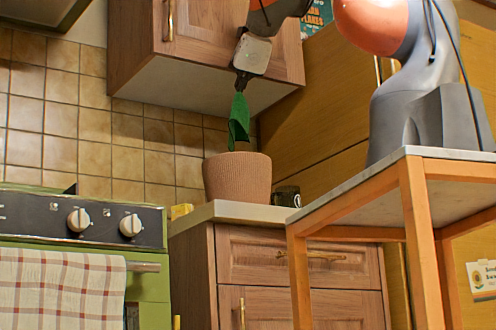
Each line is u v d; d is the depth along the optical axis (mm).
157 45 2067
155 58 2092
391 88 1299
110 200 1472
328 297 1803
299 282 1349
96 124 2262
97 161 2225
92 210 1441
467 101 1225
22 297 1232
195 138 2451
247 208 1701
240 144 2548
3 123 2092
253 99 2411
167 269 1487
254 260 1721
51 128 2172
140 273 1429
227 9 2258
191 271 1704
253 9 2073
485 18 3678
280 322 1711
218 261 1661
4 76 2138
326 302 1794
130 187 2260
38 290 1241
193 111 2474
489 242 2044
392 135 1259
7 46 2172
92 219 1435
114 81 2269
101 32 2374
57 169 2143
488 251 2030
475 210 1390
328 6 2709
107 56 2351
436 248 1514
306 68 2388
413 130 1245
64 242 1390
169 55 2082
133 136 2322
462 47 2267
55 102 2207
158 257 1485
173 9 2139
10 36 2188
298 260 1363
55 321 1258
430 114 1225
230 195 1801
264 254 1738
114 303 1323
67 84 2248
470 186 1227
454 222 1473
